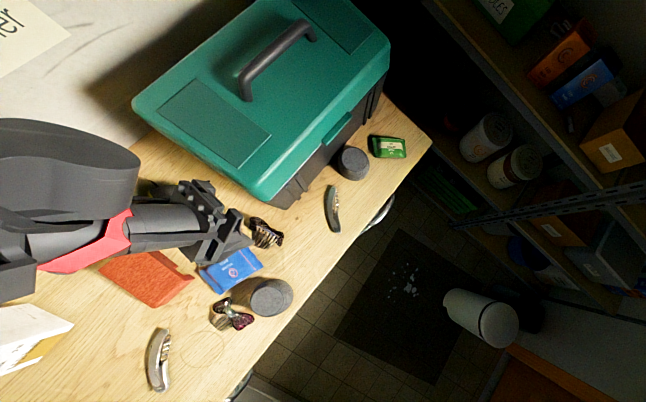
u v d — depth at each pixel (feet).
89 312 1.059
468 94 3.080
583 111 1.908
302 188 1.253
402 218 4.486
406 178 4.209
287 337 3.739
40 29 0.702
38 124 0.424
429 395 4.423
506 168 2.731
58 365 1.017
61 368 1.020
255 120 0.856
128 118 1.063
